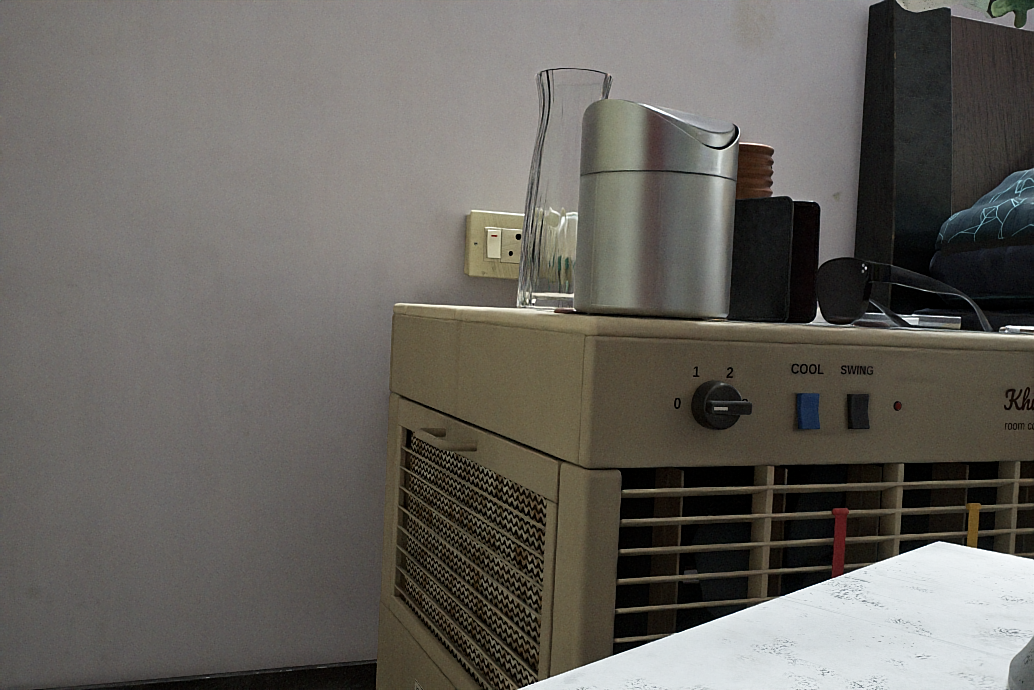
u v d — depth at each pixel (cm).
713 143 72.9
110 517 117.1
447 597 96.7
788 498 126.7
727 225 74.3
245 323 121.6
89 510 116.2
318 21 122.9
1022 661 38.2
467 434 89.7
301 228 123.5
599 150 73.9
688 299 72.2
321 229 124.4
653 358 68.5
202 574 121.3
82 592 116.4
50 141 112.7
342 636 128.0
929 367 77.5
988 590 52.2
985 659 41.4
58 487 114.9
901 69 146.1
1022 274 124.6
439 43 128.7
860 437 75.4
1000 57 155.1
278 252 122.6
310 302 124.3
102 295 115.5
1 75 110.6
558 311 81.1
